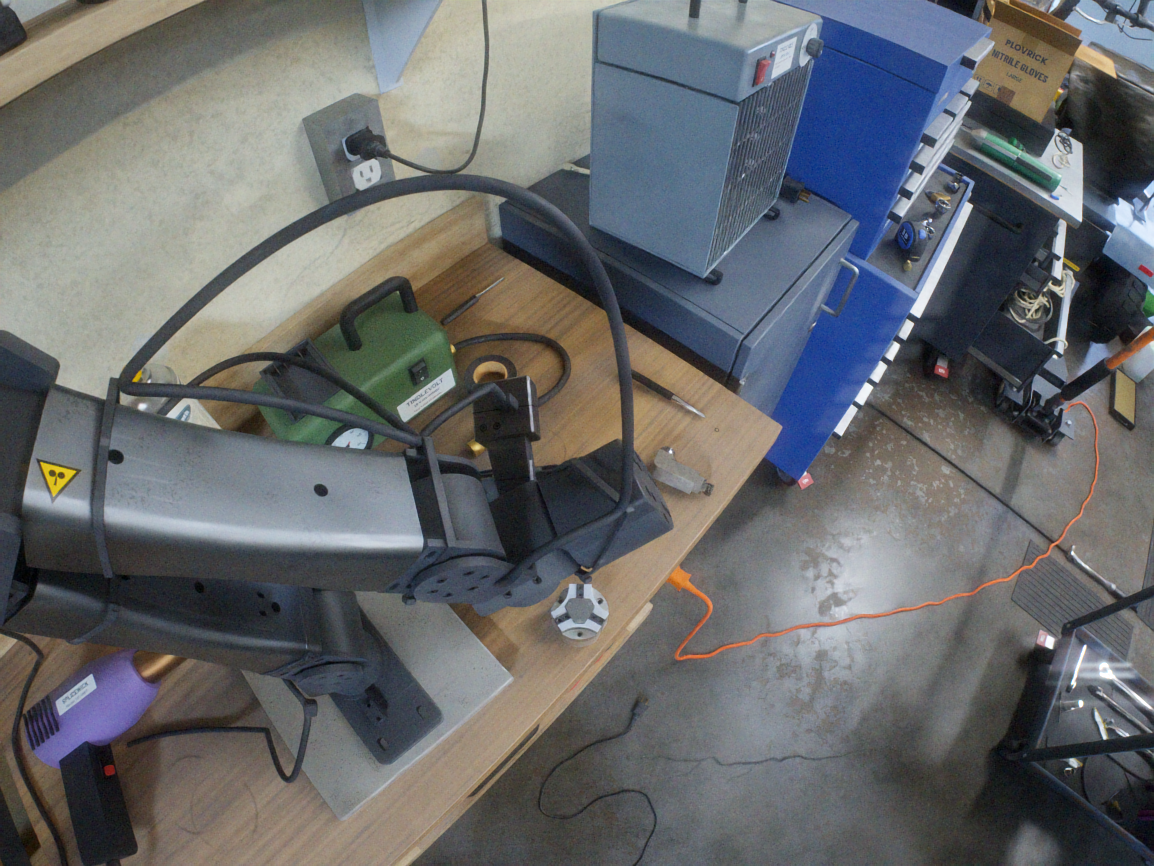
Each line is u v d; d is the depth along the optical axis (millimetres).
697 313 667
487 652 474
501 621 506
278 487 212
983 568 1422
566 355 668
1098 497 1540
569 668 483
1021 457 1638
